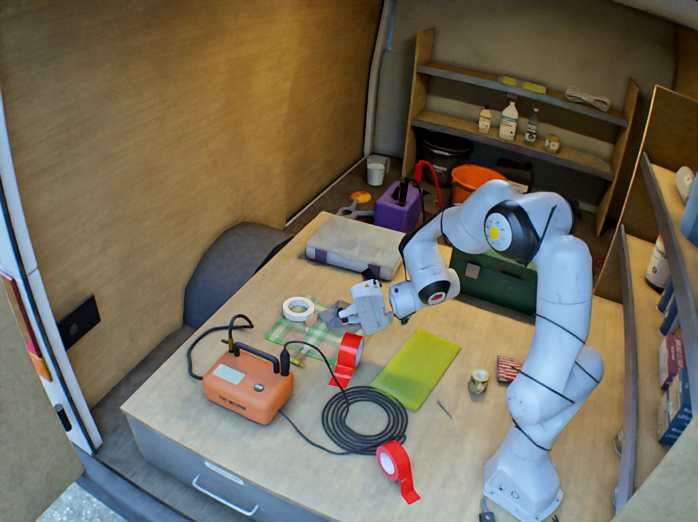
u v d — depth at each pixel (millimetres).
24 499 1090
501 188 966
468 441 1227
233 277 1855
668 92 1293
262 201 2235
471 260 1663
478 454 1192
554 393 867
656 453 840
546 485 1020
